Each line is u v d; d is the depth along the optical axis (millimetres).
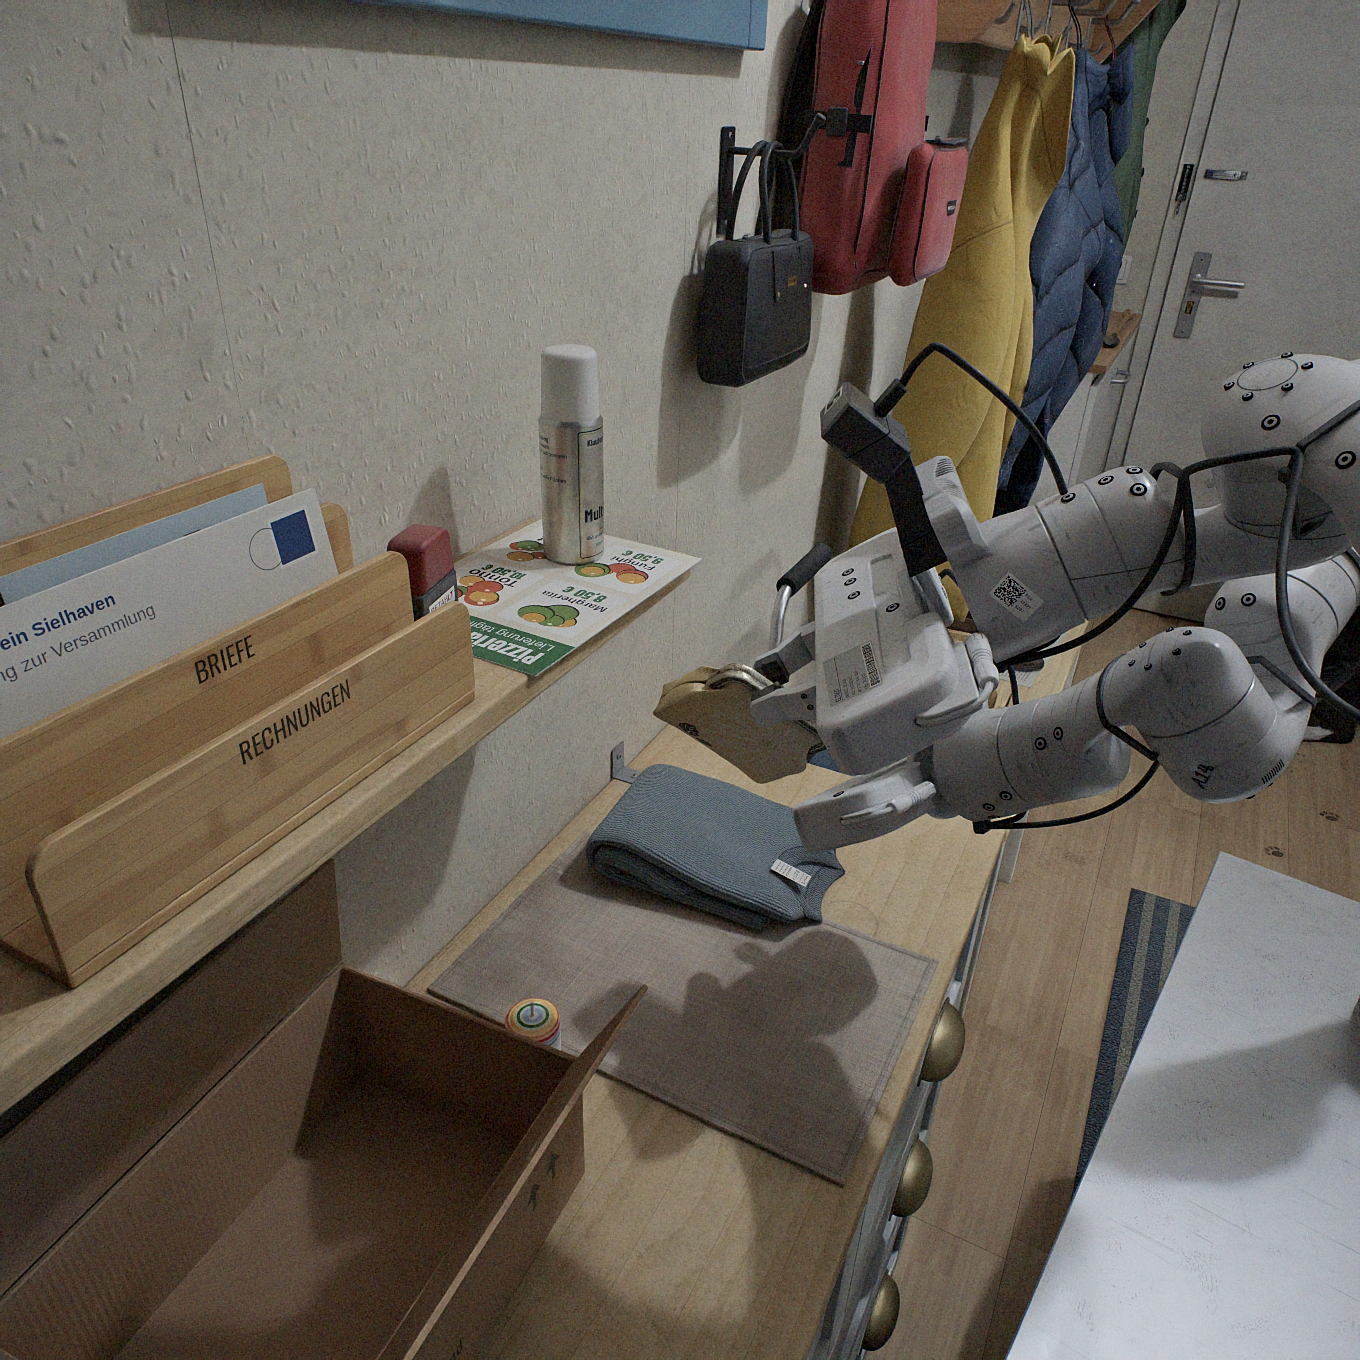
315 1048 696
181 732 452
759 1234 666
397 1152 704
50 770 400
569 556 743
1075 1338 773
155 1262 598
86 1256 548
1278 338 2930
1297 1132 936
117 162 463
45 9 421
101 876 386
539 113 718
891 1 980
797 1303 629
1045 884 2220
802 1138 724
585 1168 703
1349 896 2220
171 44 471
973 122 1747
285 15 520
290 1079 678
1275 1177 895
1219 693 558
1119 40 1874
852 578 633
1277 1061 1005
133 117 464
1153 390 3134
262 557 514
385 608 553
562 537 737
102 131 453
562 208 770
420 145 625
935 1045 917
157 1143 582
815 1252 657
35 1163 497
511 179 709
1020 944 2059
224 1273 629
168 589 470
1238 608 610
